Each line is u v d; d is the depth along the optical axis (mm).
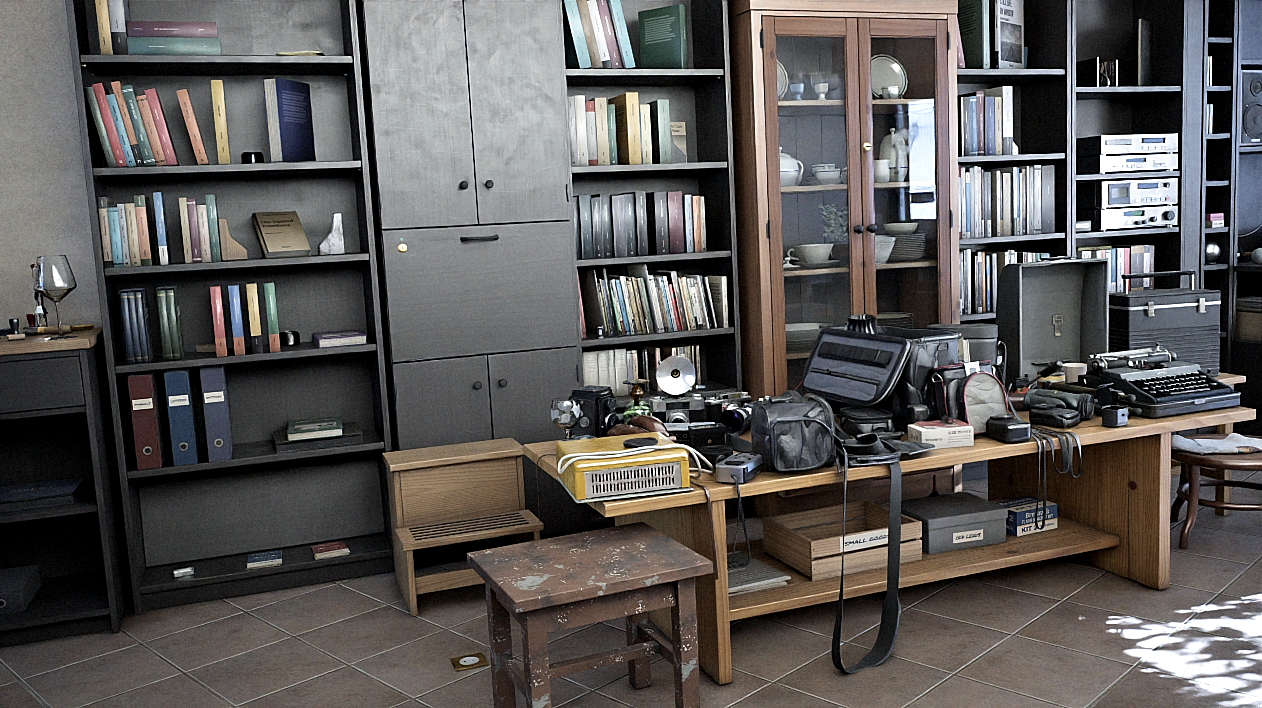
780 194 3703
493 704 2480
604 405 2943
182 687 2663
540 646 2126
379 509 3645
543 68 3446
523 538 3310
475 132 3390
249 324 3487
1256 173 4959
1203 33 4422
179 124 3355
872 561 2910
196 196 3393
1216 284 4666
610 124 3588
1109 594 2967
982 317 4180
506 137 3427
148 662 2833
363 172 3303
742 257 3824
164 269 3142
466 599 3189
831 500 3904
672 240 3733
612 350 3775
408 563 3050
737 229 3842
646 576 2176
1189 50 4403
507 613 2366
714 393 3808
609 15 3552
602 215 3652
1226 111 4541
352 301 3593
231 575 3294
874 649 2633
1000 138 4140
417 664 2730
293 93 3309
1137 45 4607
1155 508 2951
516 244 3473
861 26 3744
